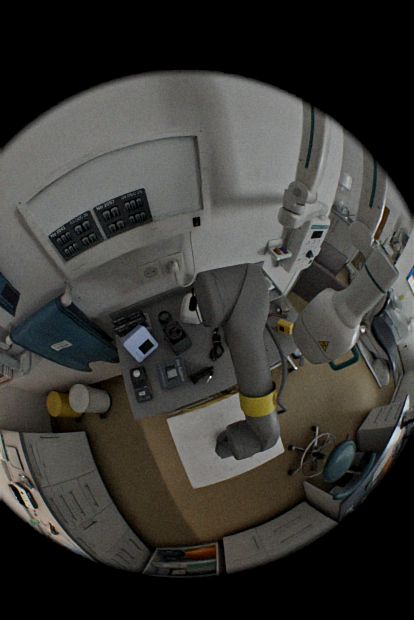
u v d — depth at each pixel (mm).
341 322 207
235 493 794
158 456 1071
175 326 532
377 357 915
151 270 539
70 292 472
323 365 1225
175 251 516
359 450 516
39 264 325
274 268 797
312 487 488
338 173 220
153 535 504
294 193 221
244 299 144
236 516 620
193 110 112
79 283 463
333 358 246
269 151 229
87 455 938
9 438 369
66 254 317
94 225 293
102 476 943
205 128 170
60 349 555
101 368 1105
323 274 947
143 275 545
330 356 248
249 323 149
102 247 348
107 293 557
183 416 597
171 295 691
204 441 535
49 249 271
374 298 121
